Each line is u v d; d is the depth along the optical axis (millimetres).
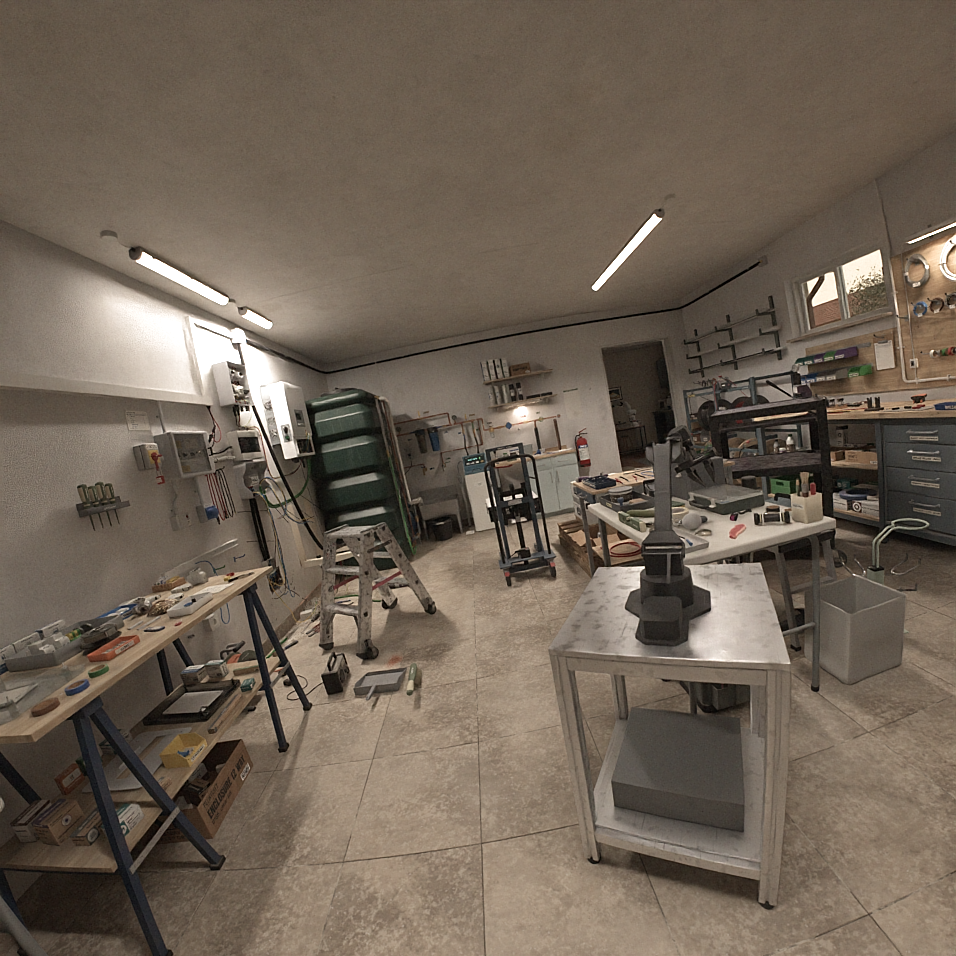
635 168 1998
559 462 4910
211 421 2567
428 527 5317
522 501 3212
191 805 1285
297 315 3236
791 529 1227
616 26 1102
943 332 2129
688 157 1935
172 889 1011
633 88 1401
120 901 965
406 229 2271
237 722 1894
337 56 1060
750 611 832
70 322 1552
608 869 939
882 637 1306
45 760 1107
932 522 1970
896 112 1575
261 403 3320
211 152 1310
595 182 2097
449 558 4151
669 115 1584
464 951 800
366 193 1833
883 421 2181
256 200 1669
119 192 1347
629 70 1303
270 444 3134
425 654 2317
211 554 2315
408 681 2044
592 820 932
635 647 811
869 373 2716
